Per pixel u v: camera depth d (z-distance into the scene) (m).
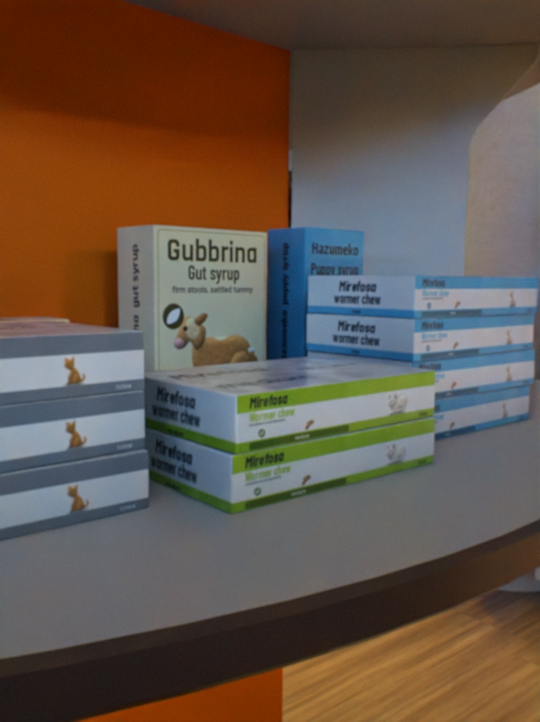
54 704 0.178
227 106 0.551
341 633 0.215
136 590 0.213
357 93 0.584
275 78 0.579
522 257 1.915
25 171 0.455
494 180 1.924
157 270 0.426
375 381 0.330
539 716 1.440
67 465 0.264
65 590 0.213
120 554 0.240
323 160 0.591
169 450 0.313
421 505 0.295
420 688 1.528
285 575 0.224
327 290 0.440
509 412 0.467
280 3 0.489
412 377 0.348
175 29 0.516
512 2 0.487
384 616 0.223
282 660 0.205
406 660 1.637
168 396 0.312
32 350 0.254
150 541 0.252
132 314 0.446
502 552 0.258
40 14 0.453
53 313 0.475
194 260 0.444
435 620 1.830
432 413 0.362
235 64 0.552
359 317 0.421
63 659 0.178
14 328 0.290
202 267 0.449
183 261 0.439
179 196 0.530
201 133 0.538
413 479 0.334
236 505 0.281
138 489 0.284
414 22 0.523
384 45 0.573
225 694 0.603
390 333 0.404
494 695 1.508
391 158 0.587
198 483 0.297
